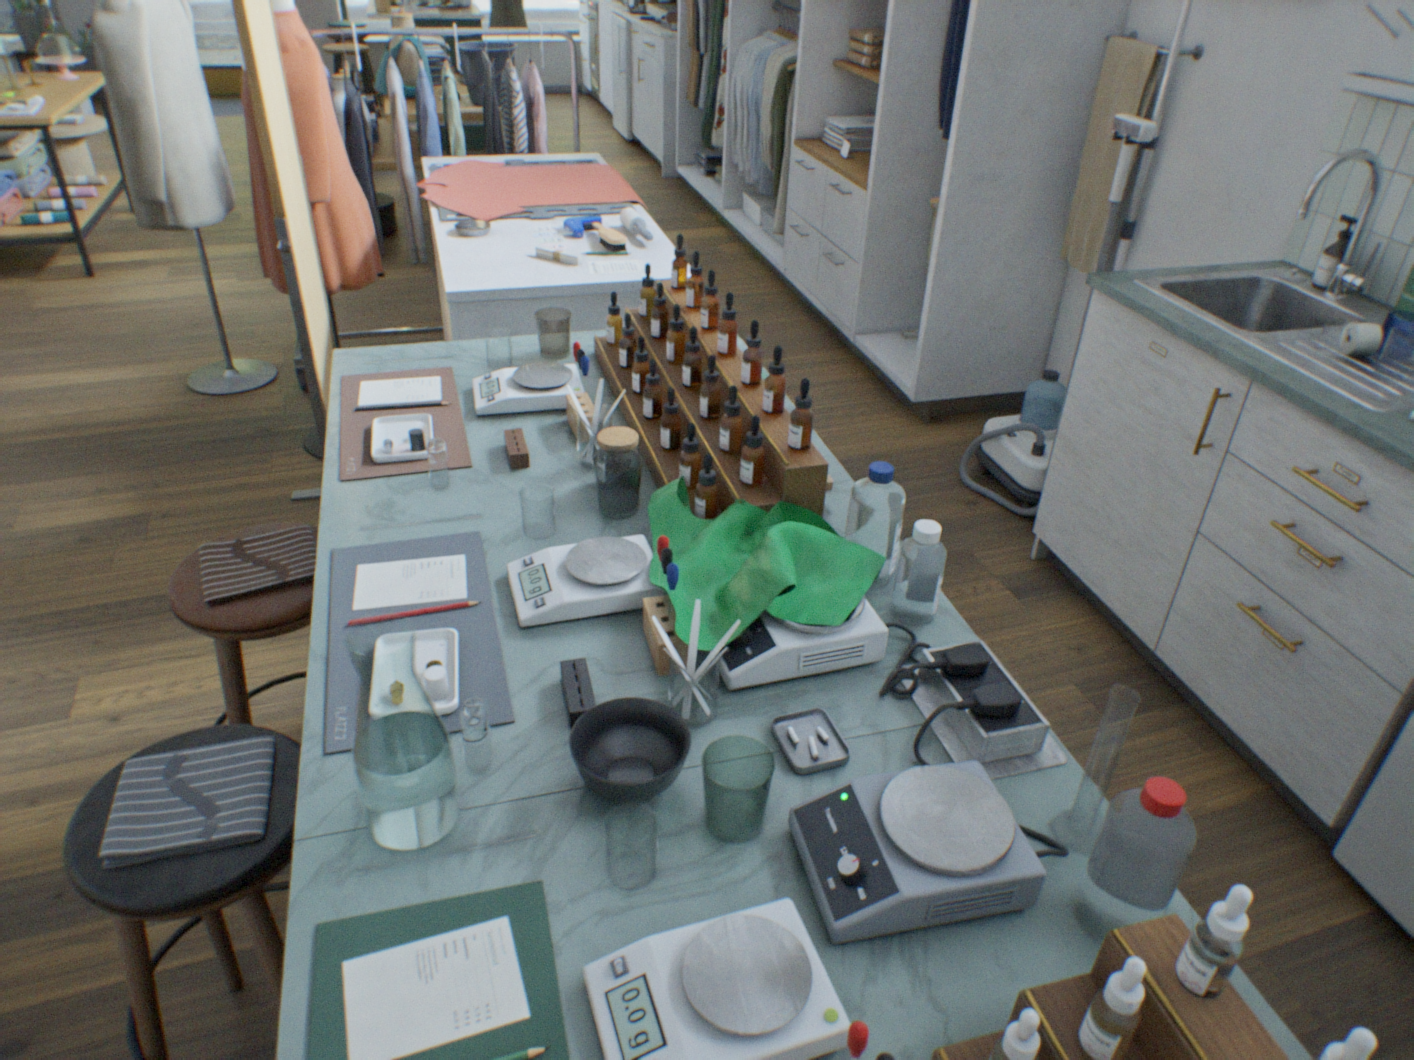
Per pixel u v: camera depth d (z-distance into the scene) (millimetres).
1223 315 2684
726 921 893
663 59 6627
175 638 2683
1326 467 2025
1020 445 3351
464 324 2475
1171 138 3132
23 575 2897
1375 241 2496
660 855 1010
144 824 1338
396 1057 824
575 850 1012
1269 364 2143
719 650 1233
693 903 963
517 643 1282
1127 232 2884
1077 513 2851
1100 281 2584
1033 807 1079
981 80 3231
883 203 4012
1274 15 2712
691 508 1506
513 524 1517
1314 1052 1815
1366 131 2484
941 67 3721
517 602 1324
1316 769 2143
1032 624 2856
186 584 1807
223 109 8519
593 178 3323
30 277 4961
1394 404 1984
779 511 1389
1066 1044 763
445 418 1797
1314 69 2614
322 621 1307
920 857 929
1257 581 2237
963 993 894
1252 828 2251
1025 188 3482
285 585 1801
